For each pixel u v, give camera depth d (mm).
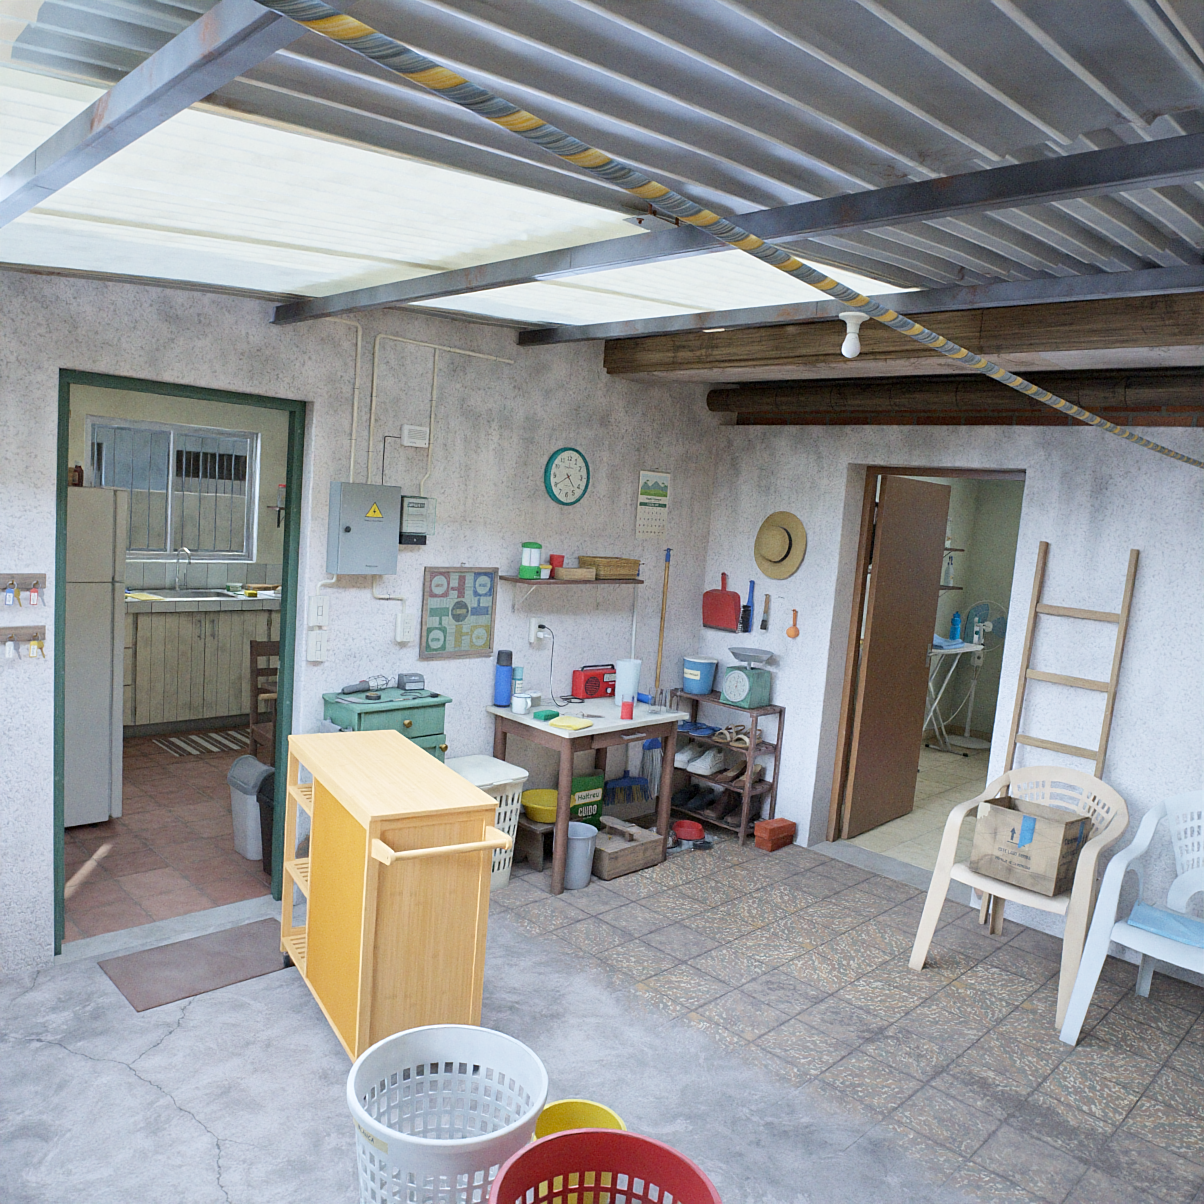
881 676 5180
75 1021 2878
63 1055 2702
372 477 3823
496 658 4415
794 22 1205
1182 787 3731
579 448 4607
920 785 6382
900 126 1576
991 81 1360
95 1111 2476
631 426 4842
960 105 1479
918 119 1543
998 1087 2923
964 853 5084
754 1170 2470
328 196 1915
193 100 1116
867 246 2467
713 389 5263
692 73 1373
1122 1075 3029
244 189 1863
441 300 3468
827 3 1160
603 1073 2856
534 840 4398
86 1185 2209
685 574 5308
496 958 3529
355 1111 1837
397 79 1360
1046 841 3397
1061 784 4067
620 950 3673
